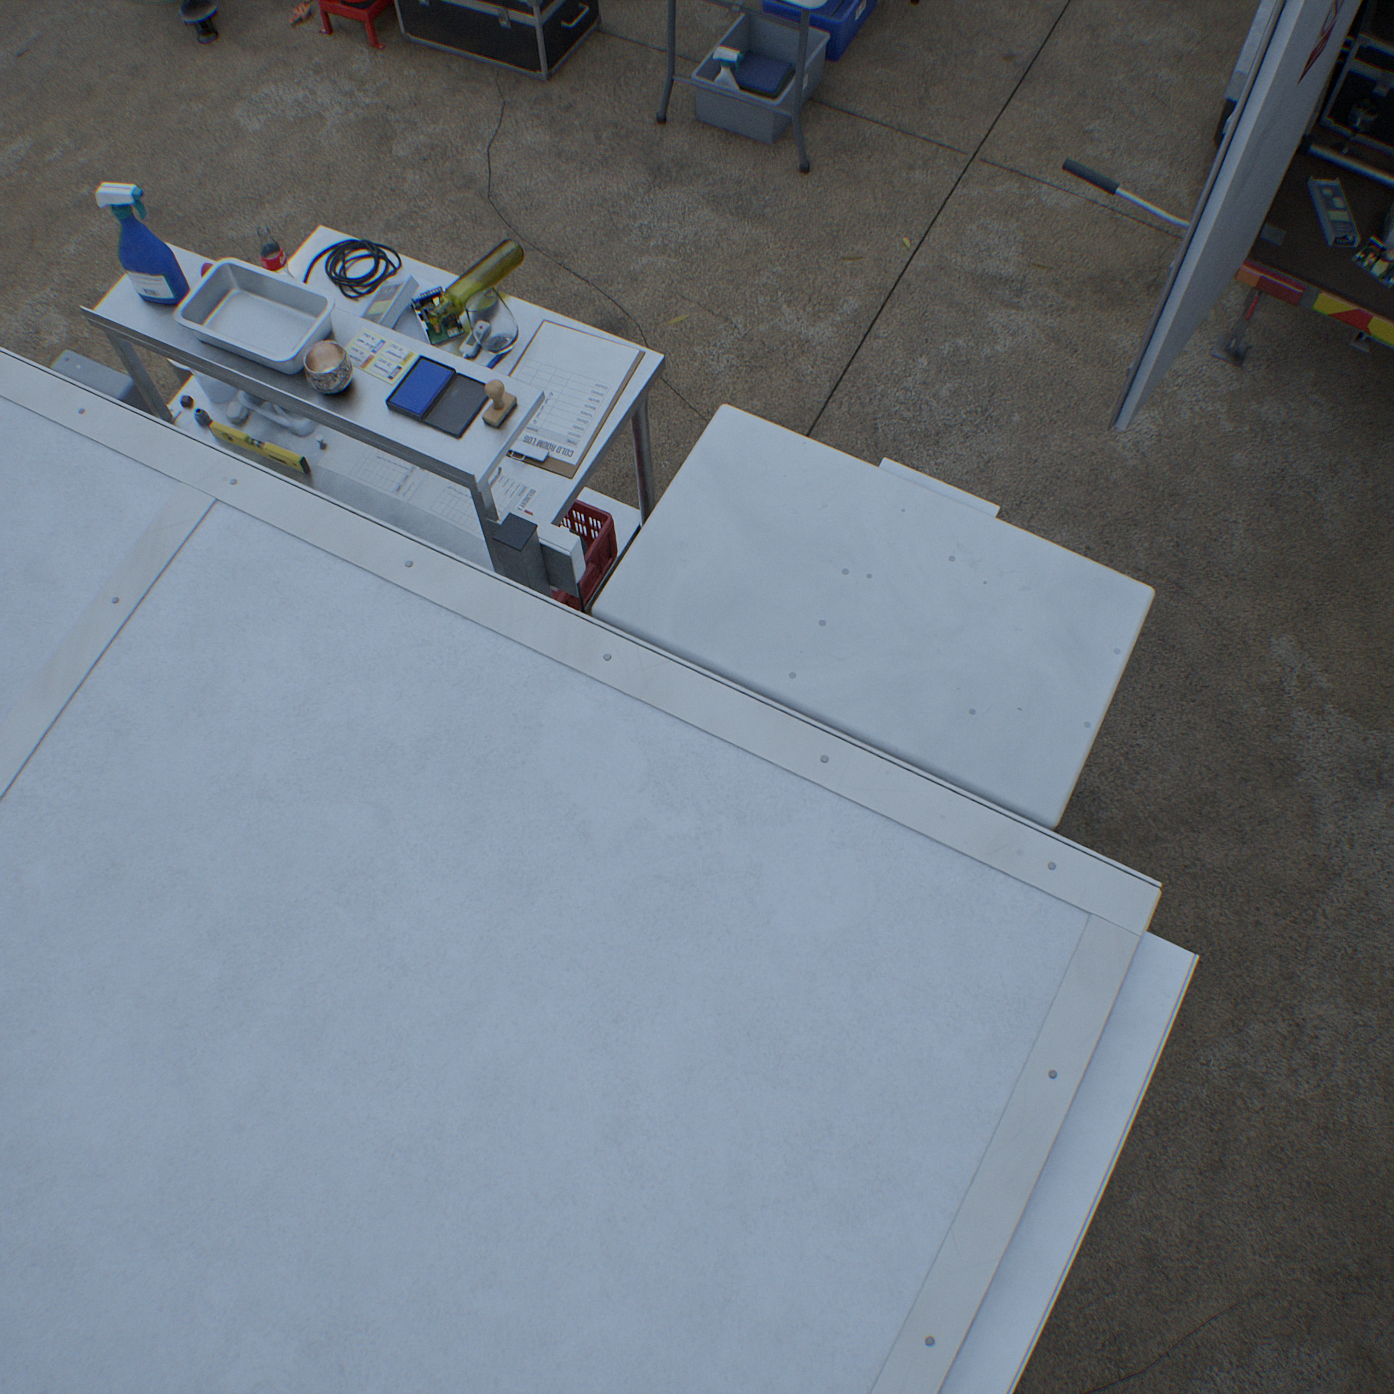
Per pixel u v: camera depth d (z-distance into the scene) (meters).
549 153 3.984
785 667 2.317
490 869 1.199
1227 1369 2.581
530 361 2.589
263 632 1.300
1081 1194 1.140
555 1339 1.035
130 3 4.401
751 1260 1.060
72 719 1.265
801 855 1.200
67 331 3.748
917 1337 1.029
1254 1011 2.895
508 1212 1.077
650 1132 1.104
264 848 1.209
